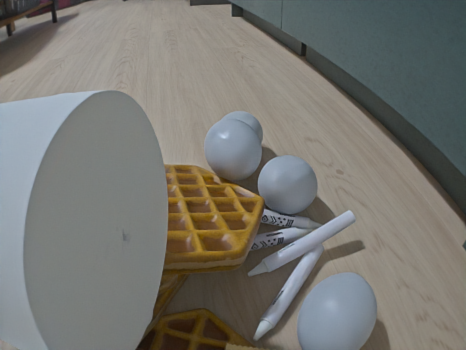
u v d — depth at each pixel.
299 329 0.213
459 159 0.280
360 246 0.316
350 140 0.483
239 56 0.816
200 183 0.339
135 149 0.155
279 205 0.320
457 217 0.337
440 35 0.268
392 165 0.430
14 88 0.743
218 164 0.338
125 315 0.145
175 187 0.320
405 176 0.409
